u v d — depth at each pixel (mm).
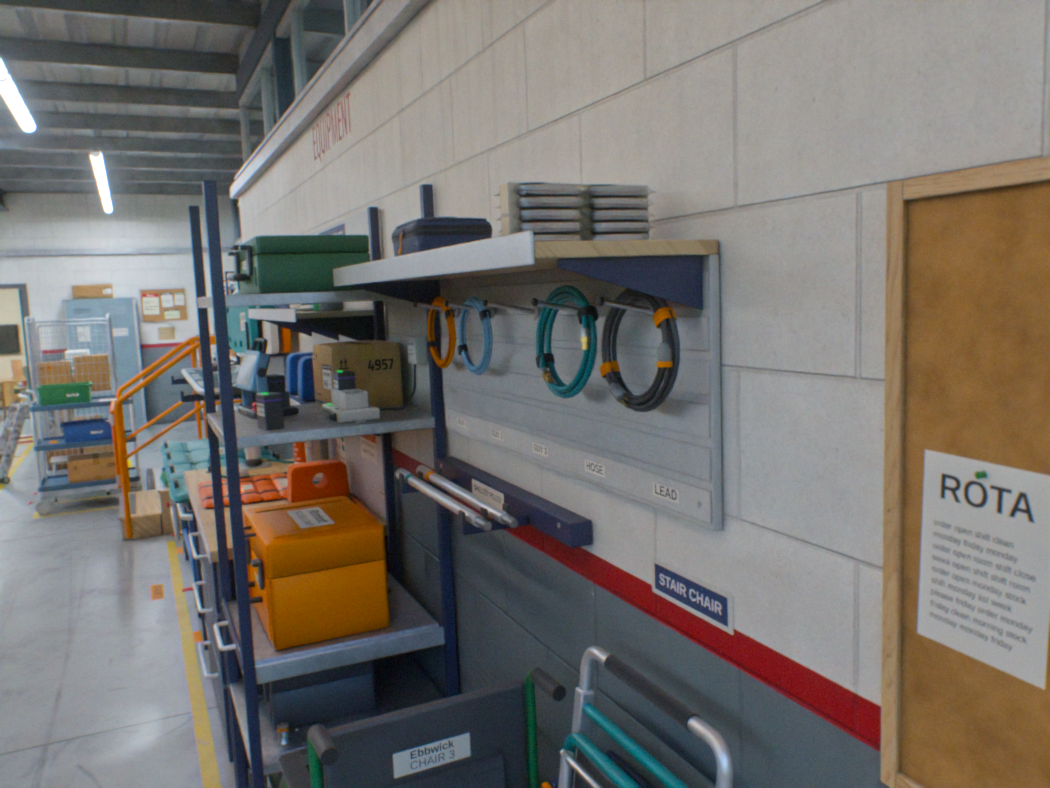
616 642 1631
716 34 1211
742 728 1295
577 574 1757
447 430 2427
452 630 2478
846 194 1019
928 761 962
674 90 1312
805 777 1175
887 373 958
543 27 1686
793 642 1173
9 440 8608
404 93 2520
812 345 1092
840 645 1092
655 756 1535
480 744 1730
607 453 1559
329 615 2394
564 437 1705
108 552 6018
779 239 1130
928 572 939
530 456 1863
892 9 937
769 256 1151
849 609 1073
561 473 1784
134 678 3951
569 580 1793
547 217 1239
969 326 868
